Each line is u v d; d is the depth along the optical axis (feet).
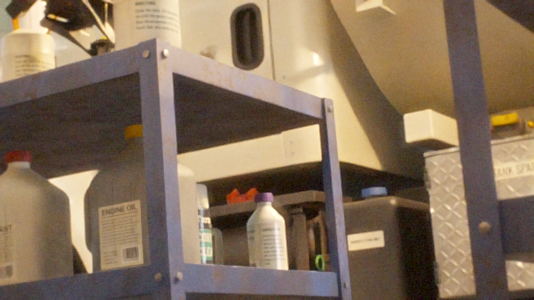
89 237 5.987
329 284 6.406
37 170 7.629
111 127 6.480
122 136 6.747
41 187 6.091
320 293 6.294
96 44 5.981
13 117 6.057
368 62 12.492
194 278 5.247
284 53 12.654
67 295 5.404
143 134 5.245
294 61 12.573
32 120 6.159
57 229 6.099
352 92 13.016
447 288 10.697
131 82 5.515
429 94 12.689
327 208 6.722
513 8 4.407
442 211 10.829
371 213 11.575
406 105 12.958
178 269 5.115
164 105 5.243
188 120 6.448
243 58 13.132
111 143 6.926
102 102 5.873
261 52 12.808
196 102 6.029
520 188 10.424
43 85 5.679
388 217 11.461
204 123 6.559
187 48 13.443
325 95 12.504
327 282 6.389
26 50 6.104
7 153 6.272
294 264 12.085
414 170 14.233
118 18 5.685
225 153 12.995
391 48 12.246
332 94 12.571
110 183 5.721
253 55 13.097
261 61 12.798
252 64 12.864
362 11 11.668
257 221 6.332
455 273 10.671
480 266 3.726
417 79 12.499
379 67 12.501
